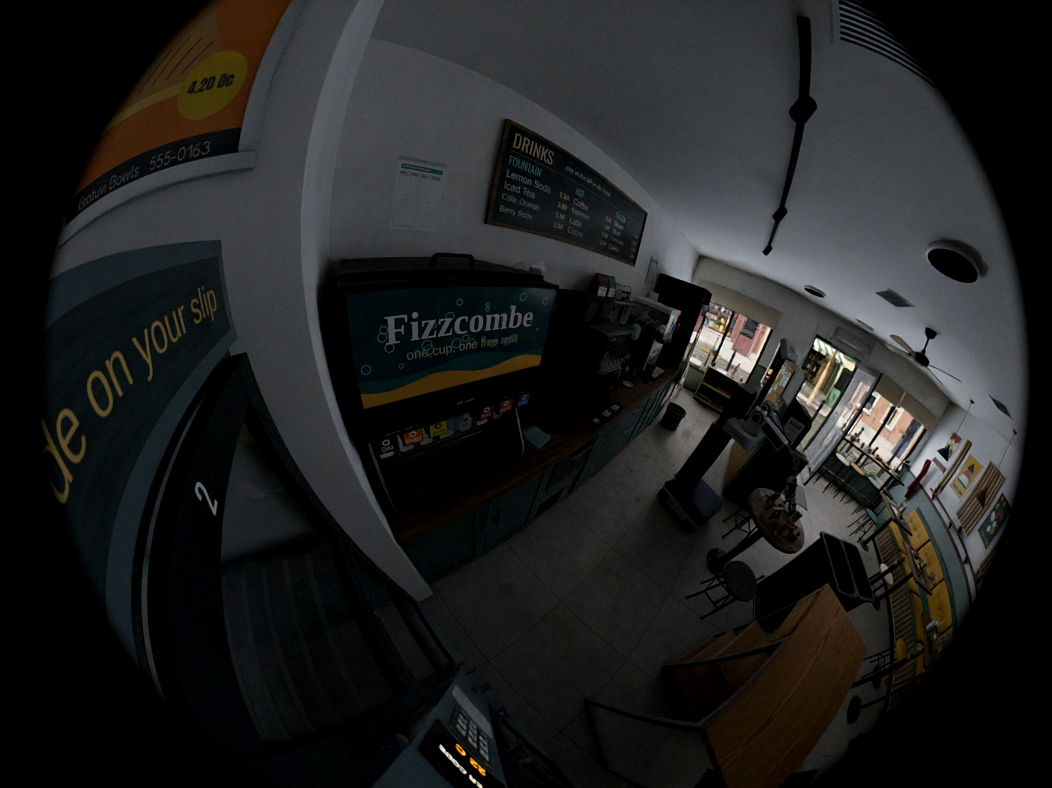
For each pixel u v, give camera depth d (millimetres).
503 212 1044
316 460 327
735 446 2630
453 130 671
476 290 550
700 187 1200
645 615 1032
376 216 698
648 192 1710
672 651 770
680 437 2964
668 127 703
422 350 526
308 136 124
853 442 1760
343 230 638
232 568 129
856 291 983
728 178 903
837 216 510
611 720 422
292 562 209
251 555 171
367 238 720
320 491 350
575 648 852
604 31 259
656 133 793
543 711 494
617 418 1558
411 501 732
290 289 209
